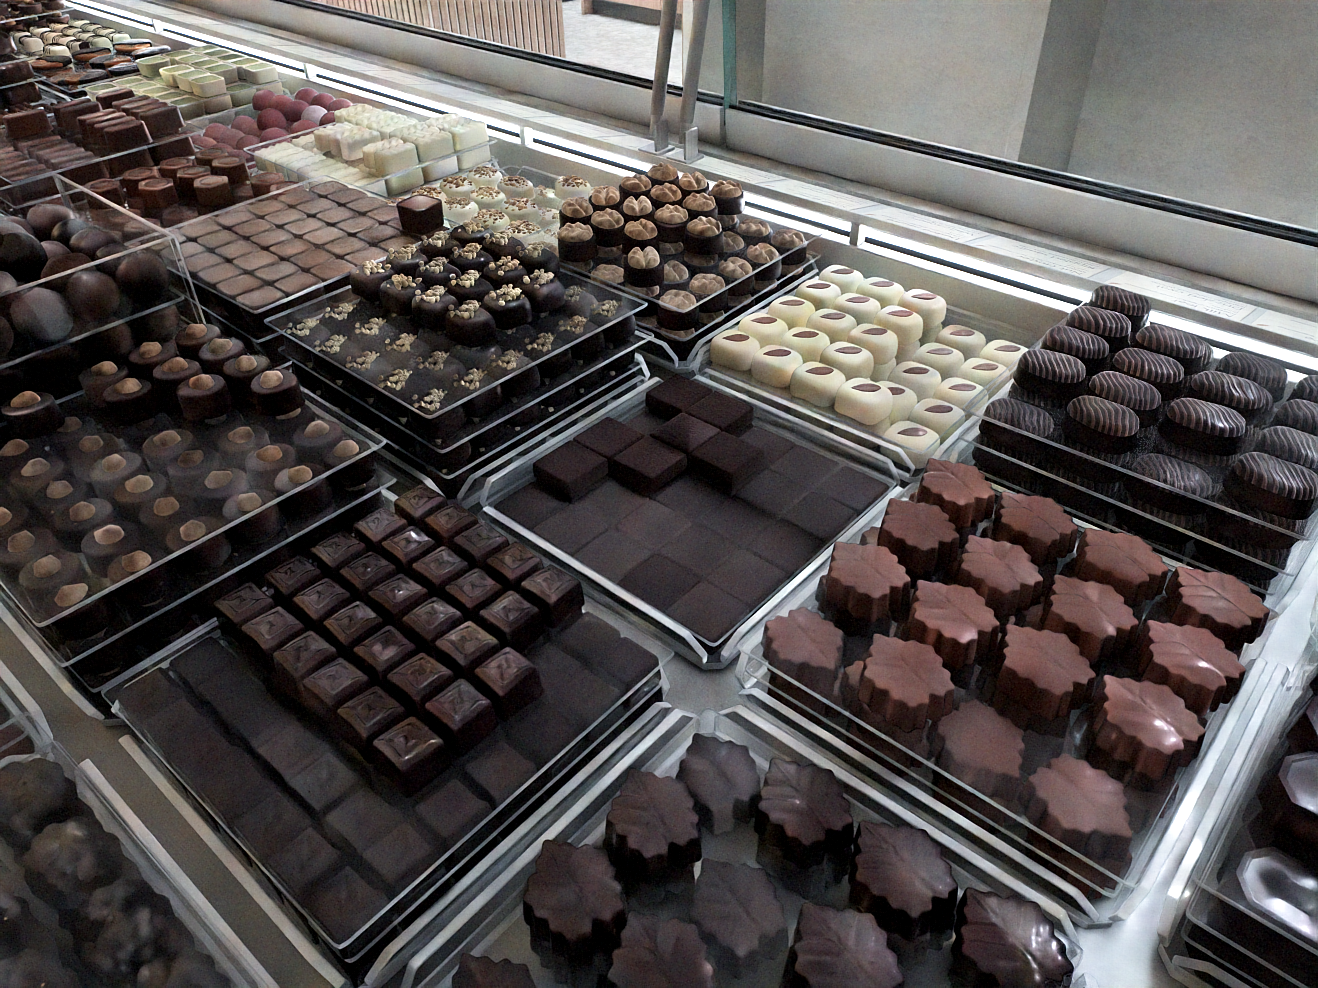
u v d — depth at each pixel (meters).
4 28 1.344
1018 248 0.681
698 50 0.762
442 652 0.389
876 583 0.411
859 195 0.774
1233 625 0.390
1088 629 0.389
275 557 0.462
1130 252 0.676
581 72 0.941
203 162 0.849
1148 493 0.468
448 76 1.070
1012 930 0.310
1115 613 0.395
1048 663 0.374
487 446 0.546
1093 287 0.618
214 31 1.197
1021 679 0.371
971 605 0.399
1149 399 0.484
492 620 0.400
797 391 0.586
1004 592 0.407
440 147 0.866
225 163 0.834
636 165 0.849
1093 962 0.339
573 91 0.956
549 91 0.979
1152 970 0.336
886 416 0.568
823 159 0.804
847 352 0.600
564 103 0.974
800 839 0.339
